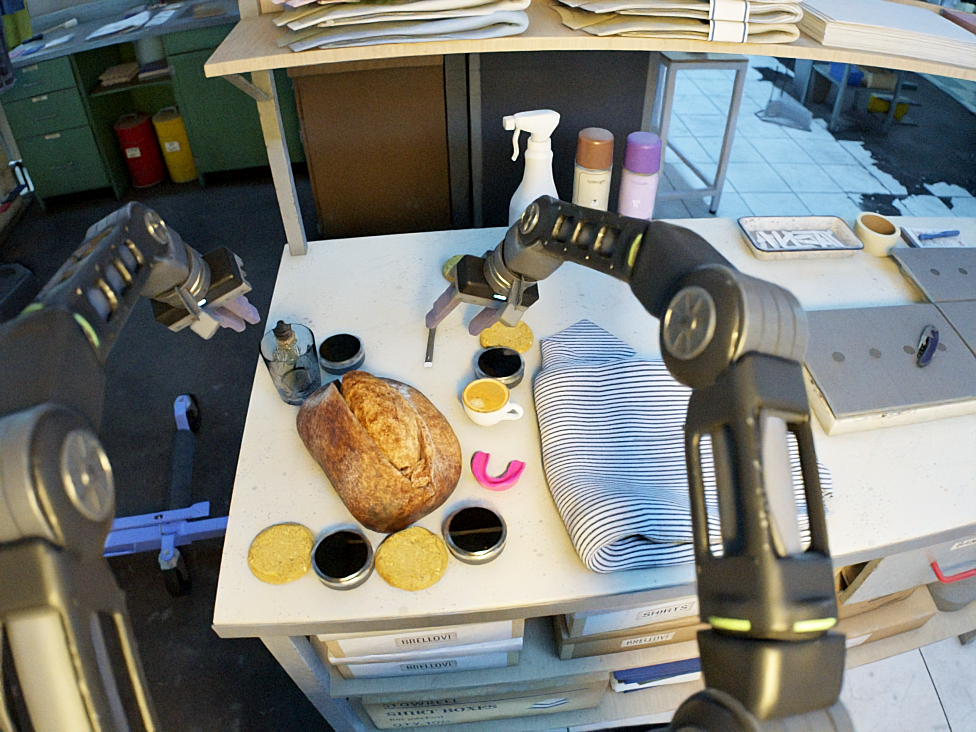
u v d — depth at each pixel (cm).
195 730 138.1
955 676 142.5
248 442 89.6
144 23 266.7
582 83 231.7
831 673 36.7
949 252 117.5
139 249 54.9
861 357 95.0
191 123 296.7
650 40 79.0
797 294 114.1
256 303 254.0
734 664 37.3
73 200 320.2
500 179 257.0
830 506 81.5
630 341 104.7
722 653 38.3
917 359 94.7
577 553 74.4
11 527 29.2
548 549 78.0
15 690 138.2
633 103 239.2
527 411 94.1
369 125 235.1
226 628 70.6
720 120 384.8
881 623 131.7
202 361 230.2
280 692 147.0
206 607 162.0
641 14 76.4
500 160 251.0
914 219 135.7
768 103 383.3
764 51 80.9
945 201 326.2
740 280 44.4
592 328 106.2
